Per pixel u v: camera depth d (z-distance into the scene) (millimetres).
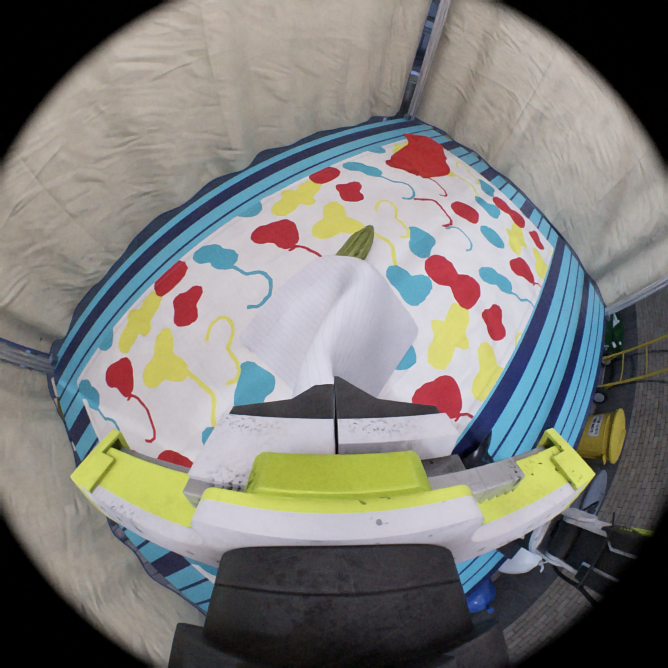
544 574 420
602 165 145
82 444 204
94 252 233
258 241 310
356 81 290
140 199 260
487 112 310
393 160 383
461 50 176
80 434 208
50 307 192
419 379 273
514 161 370
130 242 299
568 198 304
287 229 318
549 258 360
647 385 524
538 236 376
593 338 320
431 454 63
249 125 287
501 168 414
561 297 335
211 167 317
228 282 291
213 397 251
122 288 280
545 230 390
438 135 457
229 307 282
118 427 225
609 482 500
